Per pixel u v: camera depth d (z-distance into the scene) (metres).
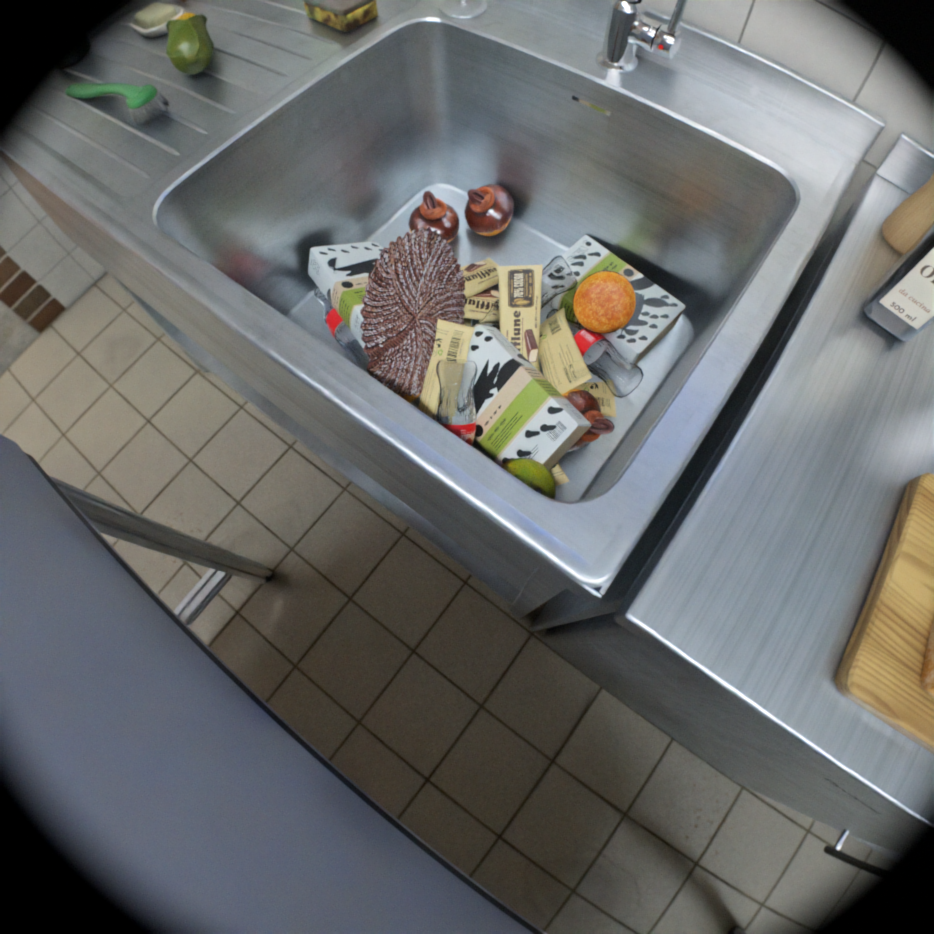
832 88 0.493
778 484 0.392
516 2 0.629
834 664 0.343
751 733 0.467
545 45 0.602
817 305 0.455
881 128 0.481
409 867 0.352
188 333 0.762
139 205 0.505
